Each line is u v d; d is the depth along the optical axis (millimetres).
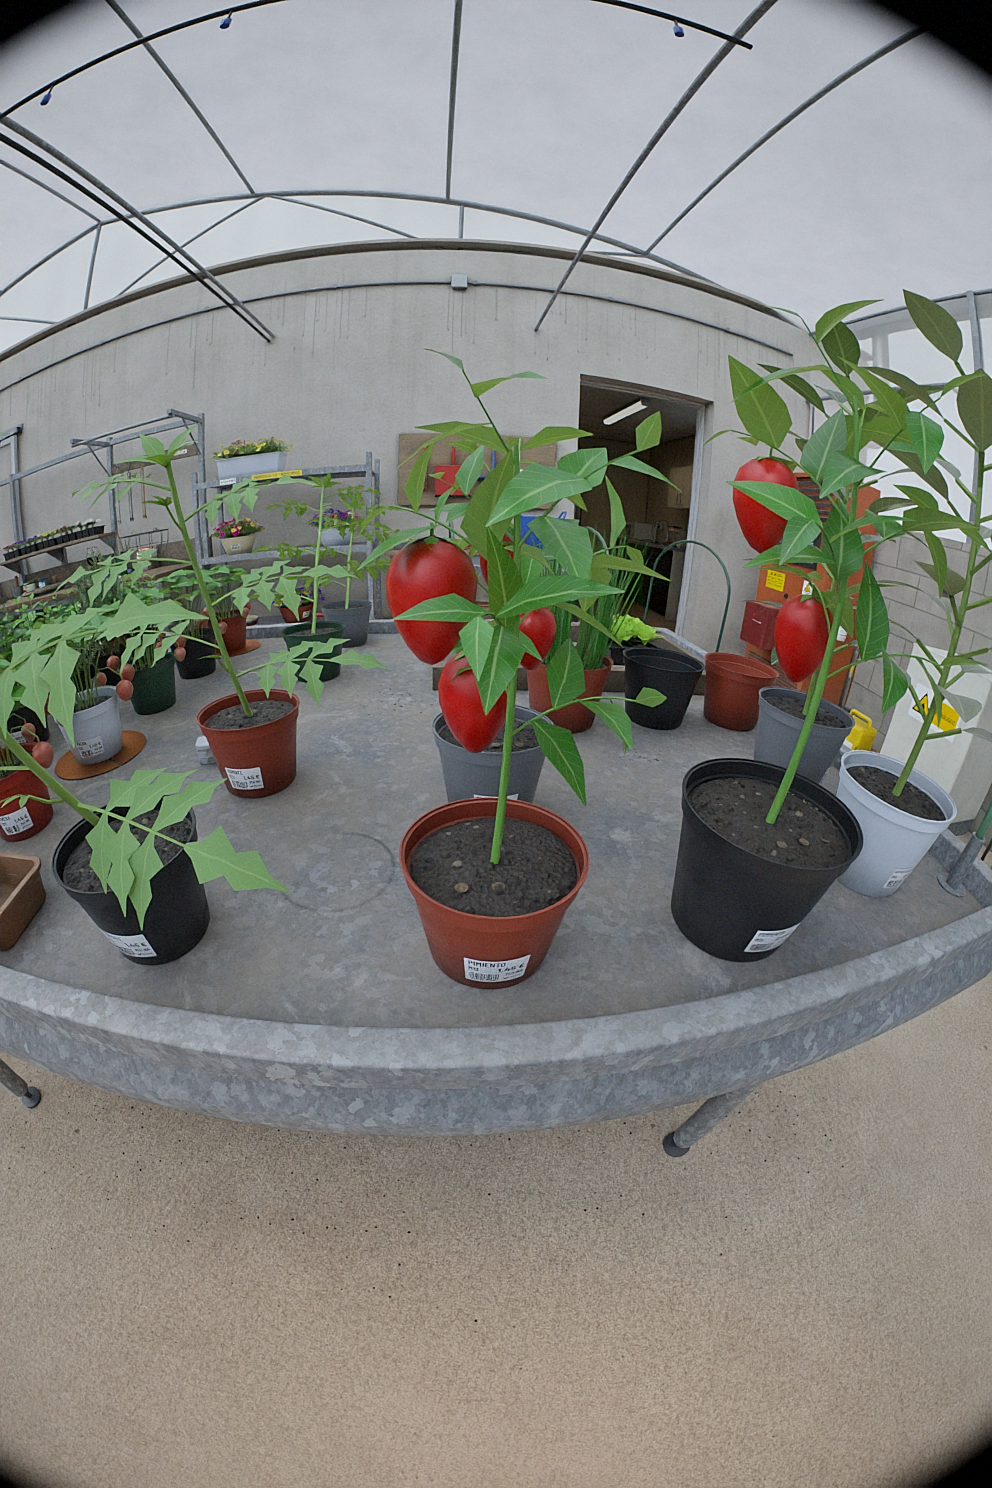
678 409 3961
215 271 1830
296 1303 425
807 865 287
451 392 2464
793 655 308
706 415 2627
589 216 1722
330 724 741
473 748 315
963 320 885
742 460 2696
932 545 212
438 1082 256
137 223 1432
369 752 661
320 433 2527
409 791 575
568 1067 257
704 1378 265
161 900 296
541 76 565
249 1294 420
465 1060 250
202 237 1665
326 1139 739
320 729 724
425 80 634
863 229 840
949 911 356
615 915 401
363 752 660
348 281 2001
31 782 428
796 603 297
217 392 2285
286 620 2753
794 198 896
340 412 2472
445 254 1947
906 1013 311
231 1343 320
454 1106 284
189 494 2606
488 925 275
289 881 427
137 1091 266
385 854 470
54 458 2254
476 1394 297
